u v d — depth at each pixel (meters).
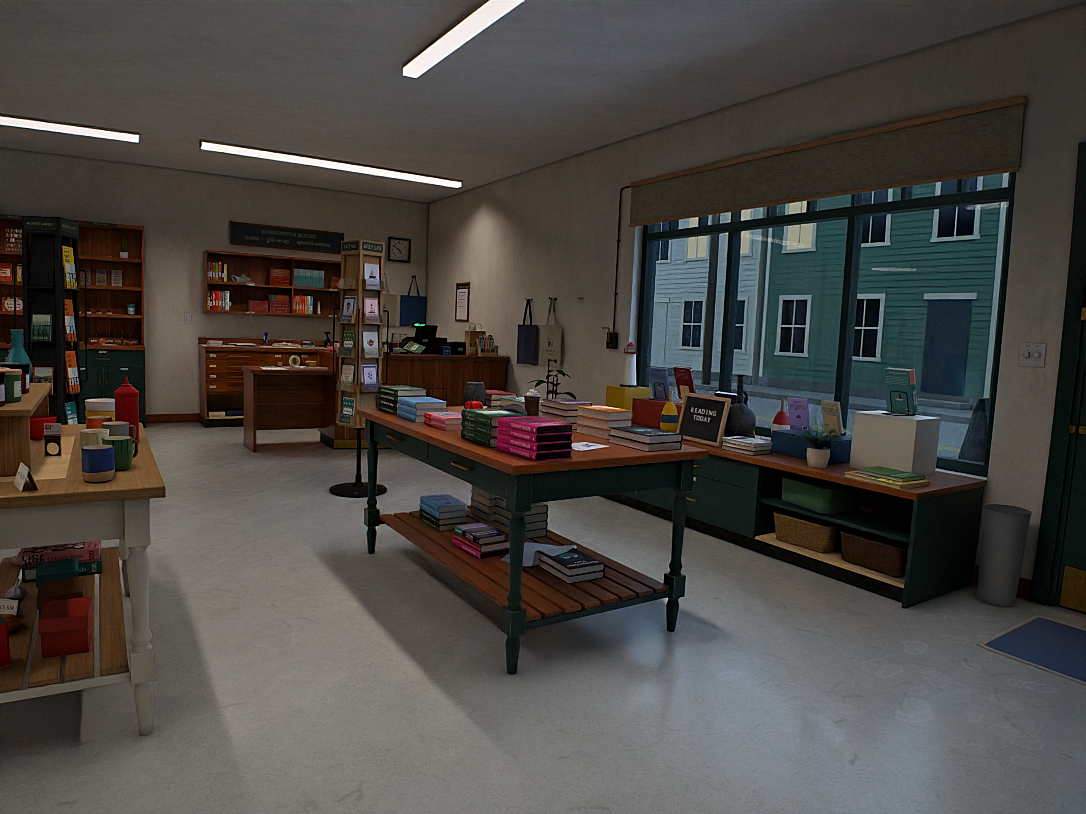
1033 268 3.242
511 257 7.407
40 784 1.664
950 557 3.321
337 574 3.295
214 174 7.747
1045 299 3.202
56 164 6.912
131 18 3.681
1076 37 3.035
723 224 5.022
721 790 1.806
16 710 1.978
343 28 3.792
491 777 1.828
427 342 7.165
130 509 1.824
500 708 2.179
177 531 3.819
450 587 3.202
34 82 4.720
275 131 5.936
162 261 7.561
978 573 3.294
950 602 3.227
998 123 3.316
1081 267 3.055
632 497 4.765
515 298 7.352
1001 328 3.451
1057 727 2.129
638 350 5.841
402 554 3.637
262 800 1.681
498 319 7.666
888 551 3.260
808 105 4.289
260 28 3.809
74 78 4.643
